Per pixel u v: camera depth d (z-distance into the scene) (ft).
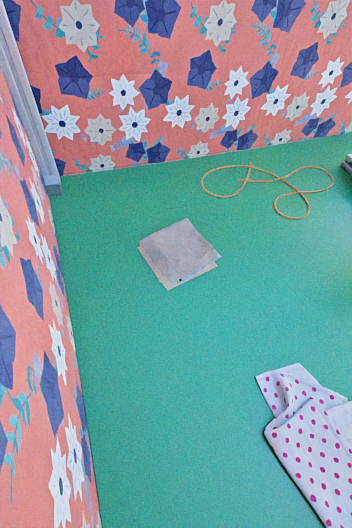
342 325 2.013
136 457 1.486
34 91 2.112
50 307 1.335
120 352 1.786
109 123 2.463
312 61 2.645
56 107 2.238
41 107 2.206
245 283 2.157
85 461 1.297
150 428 1.563
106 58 2.093
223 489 1.440
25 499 0.614
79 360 1.741
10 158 1.343
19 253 1.037
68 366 1.417
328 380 1.785
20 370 0.753
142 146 2.737
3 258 0.846
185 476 1.457
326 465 1.526
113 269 2.143
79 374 1.699
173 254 2.197
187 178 2.837
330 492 1.462
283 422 1.595
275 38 2.377
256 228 2.504
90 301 1.975
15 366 0.726
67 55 2.009
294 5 2.239
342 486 1.480
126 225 2.412
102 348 1.793
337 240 2.486
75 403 1.372
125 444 1.514
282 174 2.981
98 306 1.957
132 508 1.376
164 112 2.545
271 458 1.529
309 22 2.373
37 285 1.186
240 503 1.416
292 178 2.953
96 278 2.086
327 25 2.442
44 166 2.449
